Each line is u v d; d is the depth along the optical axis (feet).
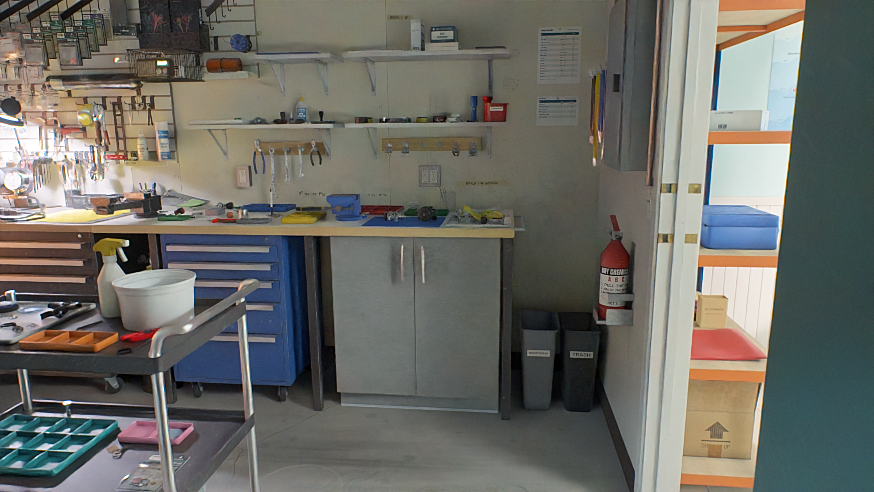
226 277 9.124
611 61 7.179
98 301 5.722
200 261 9.131
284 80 10.399
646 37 6.354
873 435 1.953
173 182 11.034
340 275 8.917
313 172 10.681
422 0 9.875
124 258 5.241
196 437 5.428
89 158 11.069
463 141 10.196
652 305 6.332
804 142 2.708
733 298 10.249
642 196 6.903
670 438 6.573
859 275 2.103
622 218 8.073
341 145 10.523
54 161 11.155
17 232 9.393
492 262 8.602
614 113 6.926
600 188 10.008
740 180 9.850
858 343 2.088
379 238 8.730
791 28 9.304
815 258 2.517
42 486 4.698
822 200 2.468
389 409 9.432
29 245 9.289
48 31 9.811
